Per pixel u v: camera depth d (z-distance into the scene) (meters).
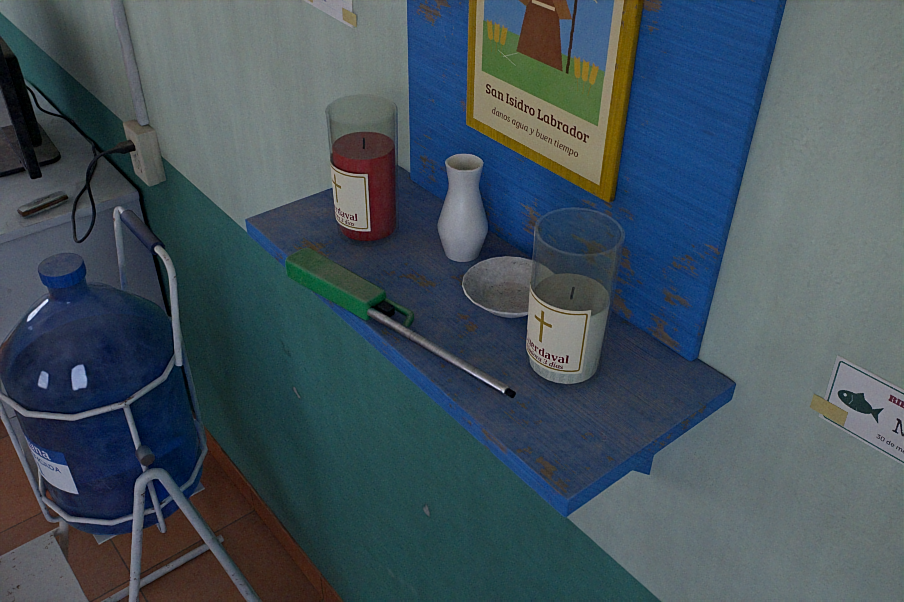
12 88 1.695
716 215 0.642
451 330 0.755
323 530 1.799
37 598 1.617
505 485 1.090
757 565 0.773
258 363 1.714
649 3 0.617
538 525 1.062
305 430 1.641
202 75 1.370
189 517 1.471
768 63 0.568
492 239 0.872
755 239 0.637
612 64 0.655
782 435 0.690
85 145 2.051
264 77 1.194
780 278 0.633
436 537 1.333
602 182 0.714
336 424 1.493
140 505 1.382
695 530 0.823
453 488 1.216
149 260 2.003
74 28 1.841
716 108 0.606
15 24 2.262
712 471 0.772
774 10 0.543
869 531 0.657
